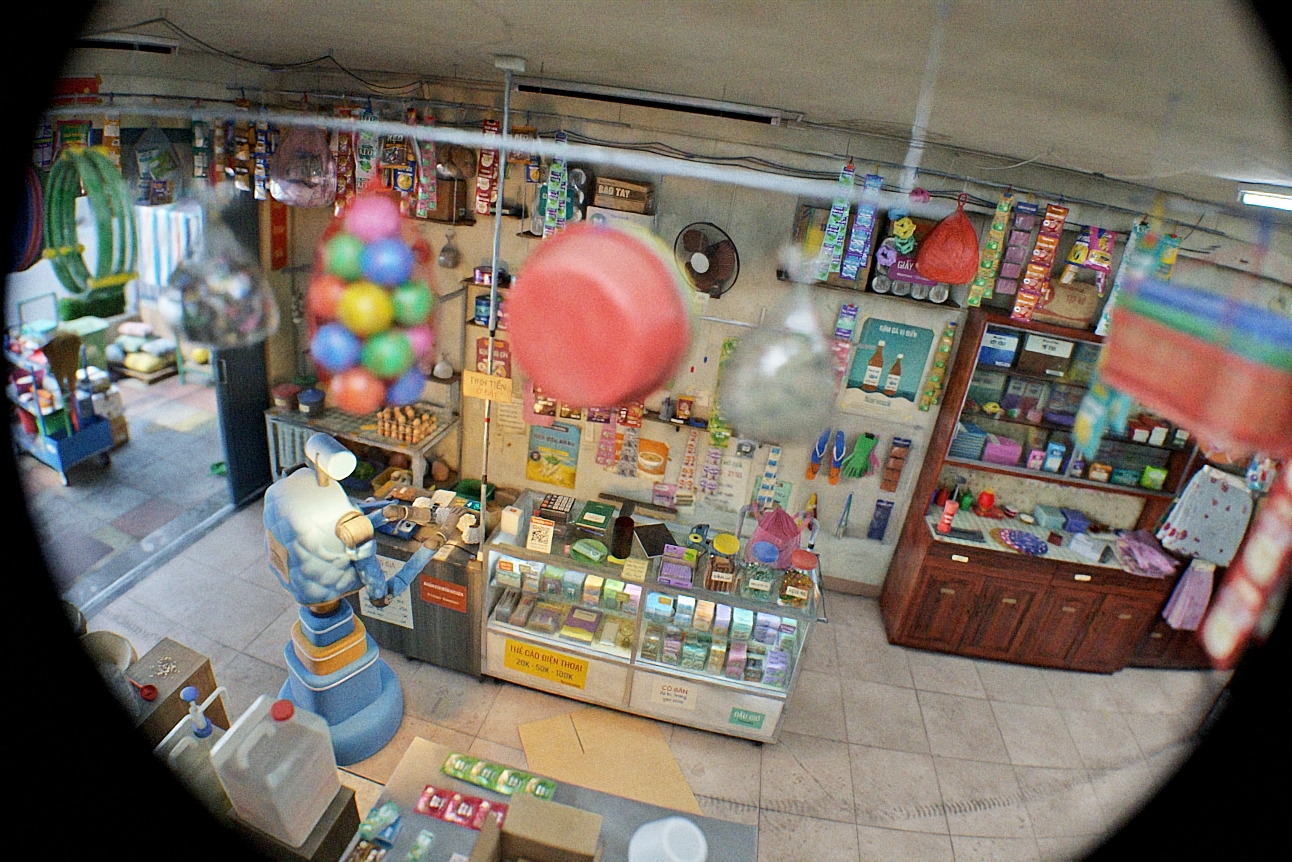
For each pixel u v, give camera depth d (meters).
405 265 0.999
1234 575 0.658
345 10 1.395
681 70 1.798
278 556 2.059
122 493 3.583
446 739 2.501
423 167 3.123
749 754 2.665
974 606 3.275
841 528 3.701
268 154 2.650
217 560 3.248
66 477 3.418
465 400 3.988
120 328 5.117
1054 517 3.394
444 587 2.674
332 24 1.624
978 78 1.197
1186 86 0.859
